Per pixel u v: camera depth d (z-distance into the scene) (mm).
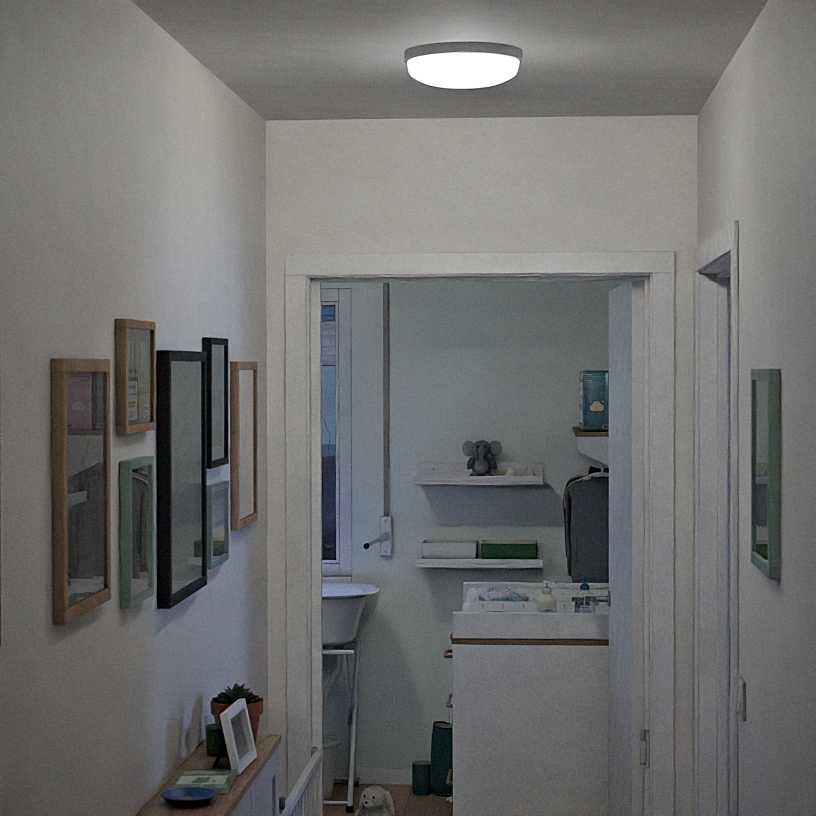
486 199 5224
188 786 3742
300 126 5258
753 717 3820
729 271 4764
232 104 4701
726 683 5101
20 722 2786
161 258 3821
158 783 3786
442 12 3667
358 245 5253
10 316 2735
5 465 2709
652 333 5188
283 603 5293
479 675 6380
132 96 3552
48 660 2944
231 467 4658
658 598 5203
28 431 2831
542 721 6368
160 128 3813
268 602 5296
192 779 3806
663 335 5185
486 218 5225
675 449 5202
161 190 3822
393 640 8140
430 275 5240
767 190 3573
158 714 3787
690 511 5203
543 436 8072
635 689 5351
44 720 2920
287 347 5263
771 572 3387
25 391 2814
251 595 4999
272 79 4513
